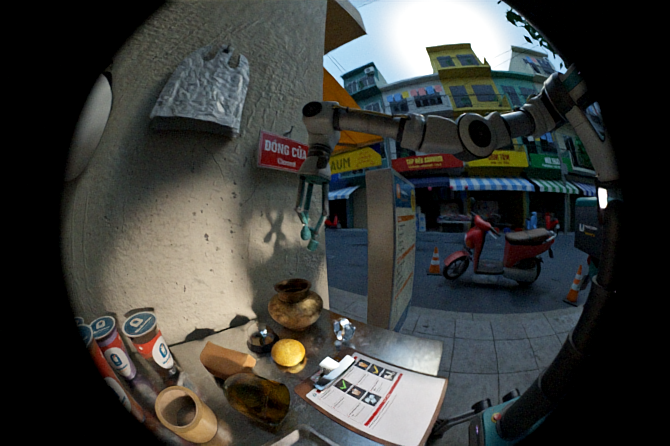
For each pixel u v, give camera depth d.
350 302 1.855
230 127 0.298
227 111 0.272
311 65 0.552
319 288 0.649
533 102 0.119
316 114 0.297
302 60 0.502
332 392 0.176
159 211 0.209
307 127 0.336
